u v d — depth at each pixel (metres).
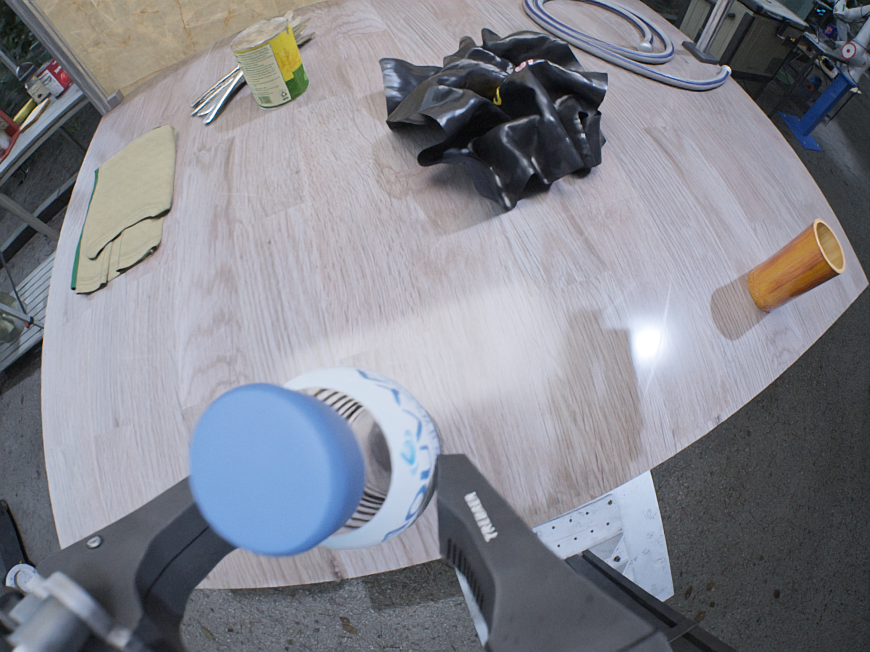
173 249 0.316
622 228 0.301
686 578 0.789
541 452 0.246
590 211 0.307
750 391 0.246
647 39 0.398
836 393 0.918
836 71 1.171
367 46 0.411
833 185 1.318
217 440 0.056
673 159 0.330
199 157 0.359
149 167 0.340
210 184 0.341
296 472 0.054
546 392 0.260
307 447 0.055
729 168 0.329
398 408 0.100
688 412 0.247
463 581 0.475
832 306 0.265
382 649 0.785
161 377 0.273
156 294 0.301
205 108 0.373
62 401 0.266
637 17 0.448
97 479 0.239
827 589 0.614
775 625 0.623
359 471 0.066
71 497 0.229
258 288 0.296
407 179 0.324
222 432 0.056
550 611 0.051
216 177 0.343
